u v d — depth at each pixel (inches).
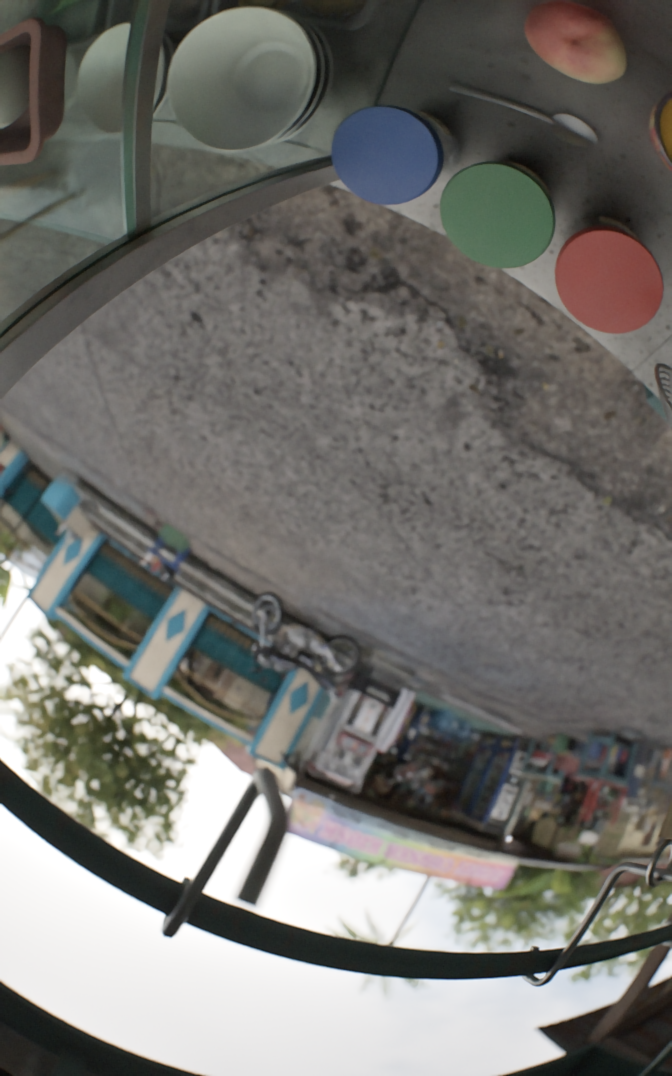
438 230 13.04
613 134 6.25
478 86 6.97
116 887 2.95
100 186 43.20
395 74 7.51
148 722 289.94
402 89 8.05
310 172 9.21
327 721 249.03
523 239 8.92
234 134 9.30
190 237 7.18
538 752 262.67
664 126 4.41
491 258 9.96
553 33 3.05
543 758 256.65
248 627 290.01
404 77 7.54
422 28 5.29
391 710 241.86
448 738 335.17
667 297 10.15
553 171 8.76
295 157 12.04
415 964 3.32
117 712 347.55
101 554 296.19
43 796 3.31
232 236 51.08
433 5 4.15
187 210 6.84
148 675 268.36
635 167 6.85
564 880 276.03
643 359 12.90
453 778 363.89
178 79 6.75
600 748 177.90
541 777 236.78
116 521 255.81
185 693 326.35
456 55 6.05
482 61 5.94
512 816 254.12
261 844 2.09
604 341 13.40
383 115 7.08
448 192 8.67
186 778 280.87
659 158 5.96
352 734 229.73
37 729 243.89
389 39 6.08
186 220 6.66
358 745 225.46
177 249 7.10
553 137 7.58
